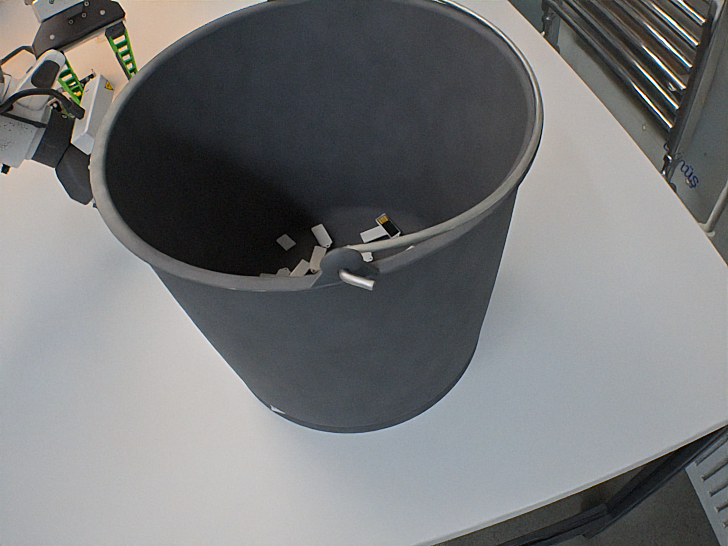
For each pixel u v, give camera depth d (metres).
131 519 0.487
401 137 0.552
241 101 0.505
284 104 0.529
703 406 0.495
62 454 0.528
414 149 0.556
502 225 0.360
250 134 0.534
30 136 0.528
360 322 0.338
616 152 0.686
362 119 0.550
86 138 0.533
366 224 0.643
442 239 0.296
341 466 0.504
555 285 0.587
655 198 0.640
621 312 0.562
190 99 0.465
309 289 0.288
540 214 0.641
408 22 0.450
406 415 0.514
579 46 1.260
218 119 0.499
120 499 0.499
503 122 0.422
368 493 0.488
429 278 0.327
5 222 0.723
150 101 0.426
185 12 0.985
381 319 0.341
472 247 0.334
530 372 0.537
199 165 0.504
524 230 0.630
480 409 0.521
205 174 0.515
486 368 0.544
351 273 0.279
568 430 0.501
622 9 0.894
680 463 0.694
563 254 0.608
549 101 0.748
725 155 0.894
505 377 0.536
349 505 0.483
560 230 0.626
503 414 0.516
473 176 0.510
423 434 0.514
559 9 1.107
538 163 0.685
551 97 0.753
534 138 0.323
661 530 1.132
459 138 0.501
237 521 0.482
